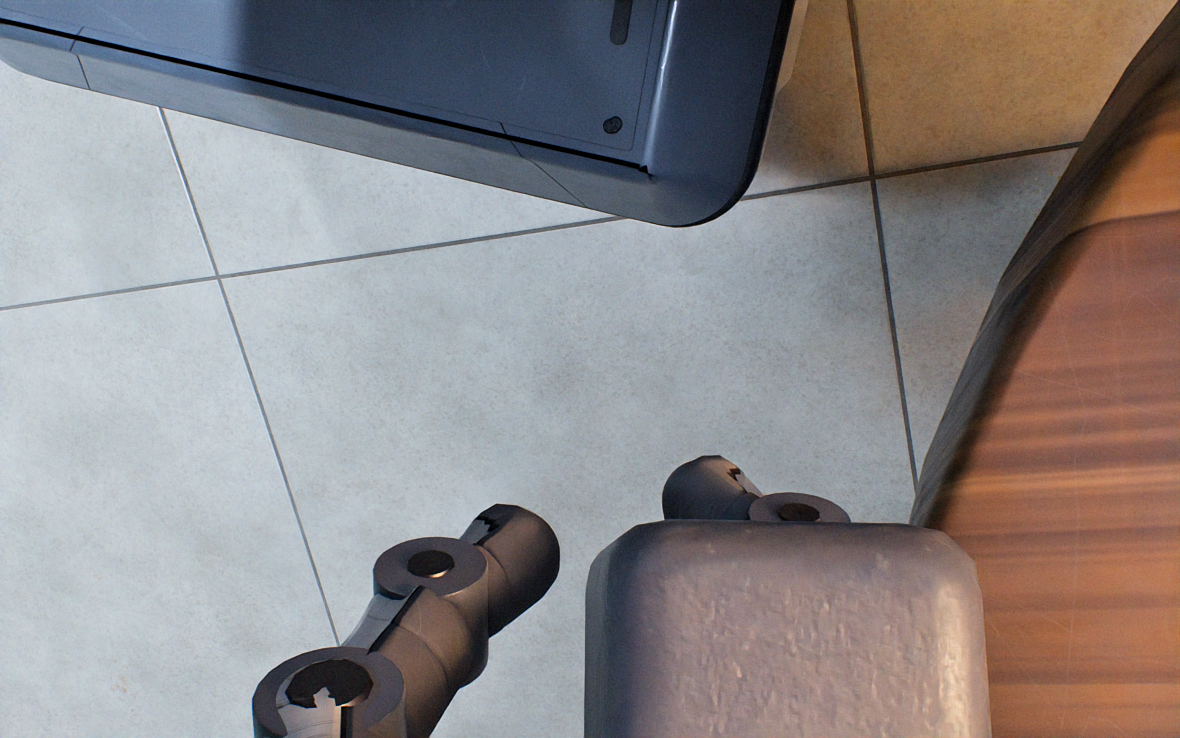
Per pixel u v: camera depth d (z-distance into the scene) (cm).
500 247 101.8
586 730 7.0
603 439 106.0
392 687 16.0
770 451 101.9
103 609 130.8
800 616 5.4
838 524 5.7
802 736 5.3
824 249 94.1
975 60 86.1
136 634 130.8
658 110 67.3
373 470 114.2
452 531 114.3
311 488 117.1
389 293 106.5
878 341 95.7
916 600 5.4
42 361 120.3
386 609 18.2
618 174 69.5
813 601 5.4
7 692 139.8
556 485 109.2
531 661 117.4
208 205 108.3
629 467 106.3
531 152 70.4
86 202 111.8
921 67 87.3
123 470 122.7
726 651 5.3
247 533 121.4
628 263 99.1
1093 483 19.0
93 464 123.5
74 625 132.9
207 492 120.8
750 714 5.3
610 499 108.1
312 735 15.0
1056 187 20.1
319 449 115.1
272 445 116.4
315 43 71.3
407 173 101.7
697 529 5.6
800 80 89.9
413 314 106.7
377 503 115.5
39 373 121.0
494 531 20.1
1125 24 82.8
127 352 117.0
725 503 19.4
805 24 88.4
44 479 126.1
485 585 19.0
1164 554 19.1
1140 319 17.9
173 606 127.8
